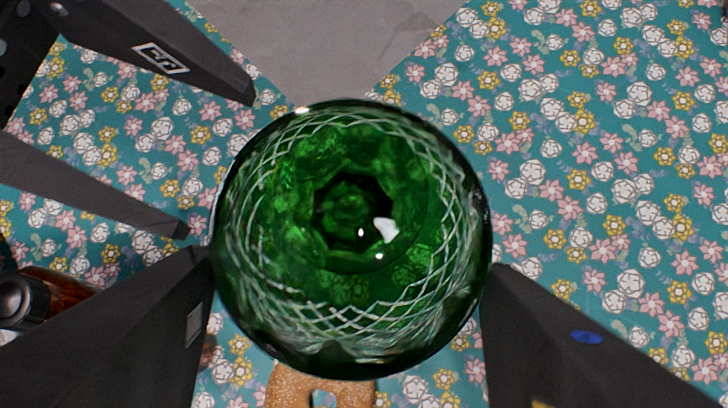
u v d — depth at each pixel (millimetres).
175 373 123
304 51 583
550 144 534
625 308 488
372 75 569
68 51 610
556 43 561
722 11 556
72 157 574
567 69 553
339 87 569
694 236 499
